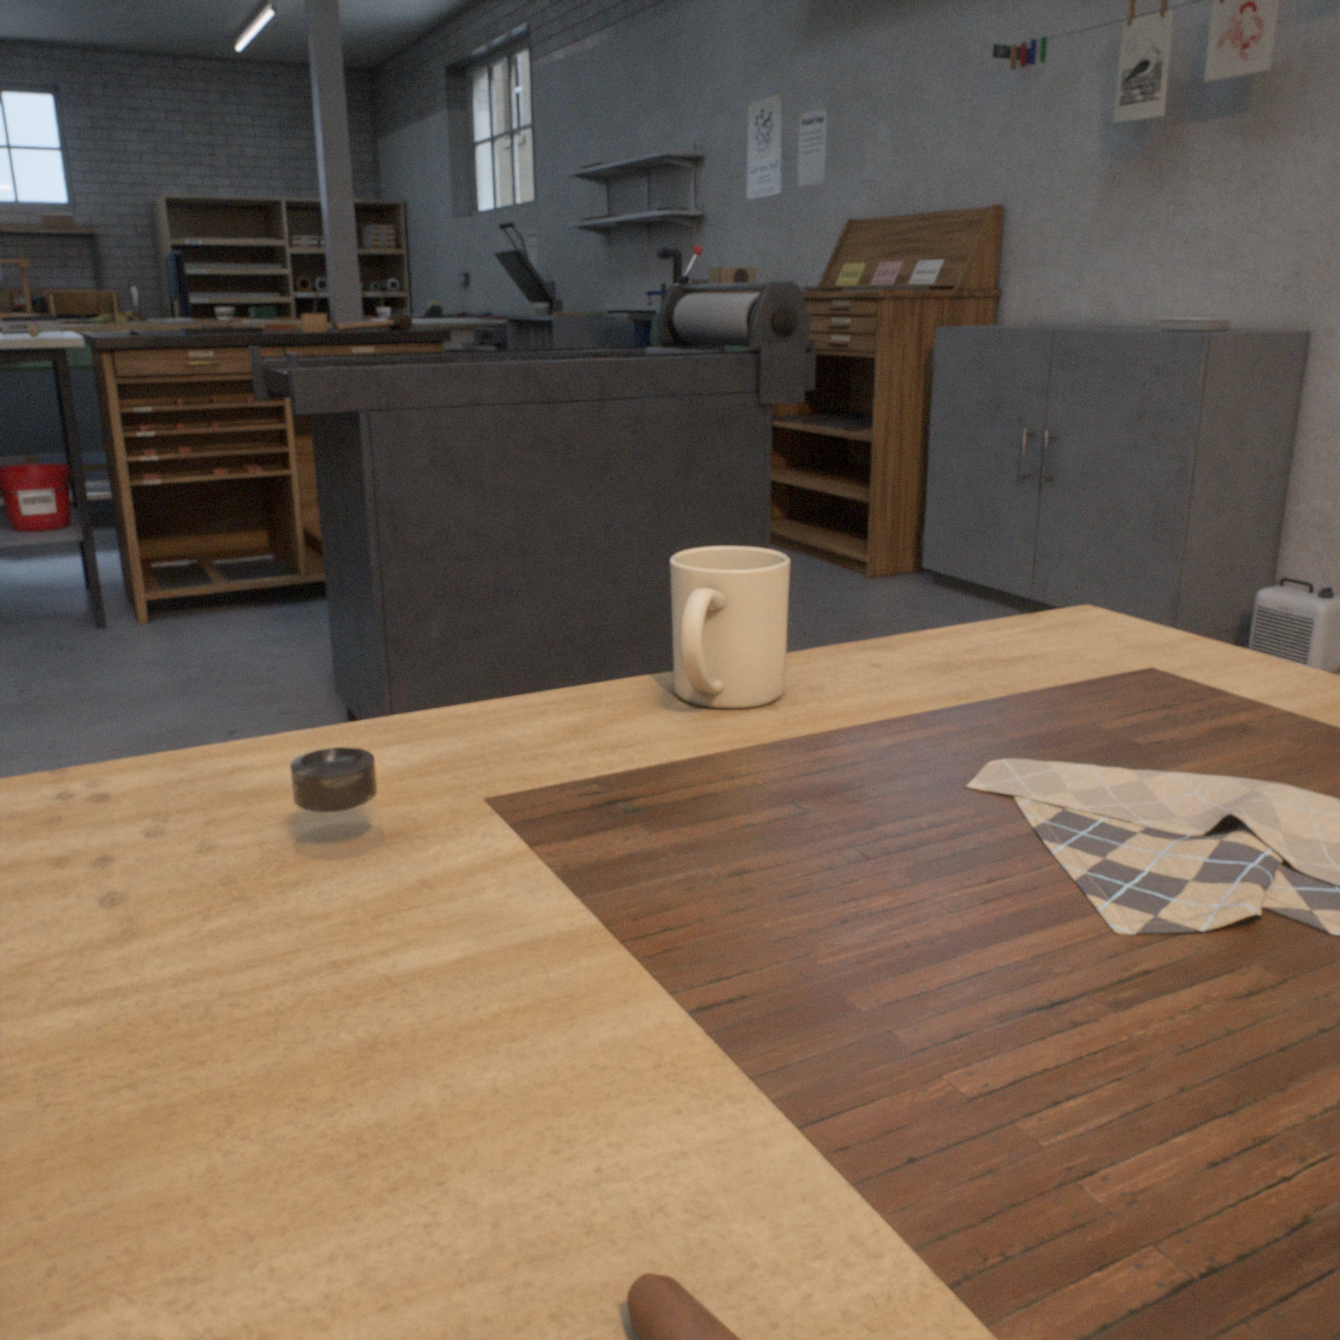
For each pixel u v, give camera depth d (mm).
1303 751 727
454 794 674
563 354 3006
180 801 667
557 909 547
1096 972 492
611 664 2799
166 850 608
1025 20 4142
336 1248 353
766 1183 377
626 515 2719
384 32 9522
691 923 533
